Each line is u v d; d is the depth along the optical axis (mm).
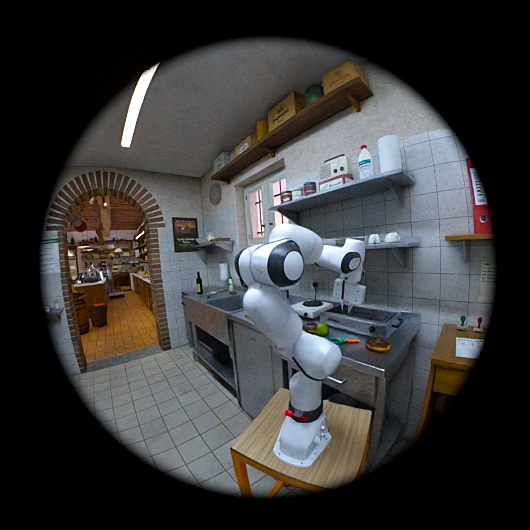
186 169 2871
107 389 1926
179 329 3074
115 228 8852
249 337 1439
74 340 2151
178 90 1360
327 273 1590
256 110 1728
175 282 3035
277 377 1237
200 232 3288
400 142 1082
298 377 641
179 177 3041
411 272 1132
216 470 1102
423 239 1065
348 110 1295
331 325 1177
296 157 1706
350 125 1304
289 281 456
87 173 2224
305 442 564
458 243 930
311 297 1737
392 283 1224
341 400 1431
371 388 767
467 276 908
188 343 3165
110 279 7413
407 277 1152
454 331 885
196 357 2709
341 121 1349
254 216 2713
